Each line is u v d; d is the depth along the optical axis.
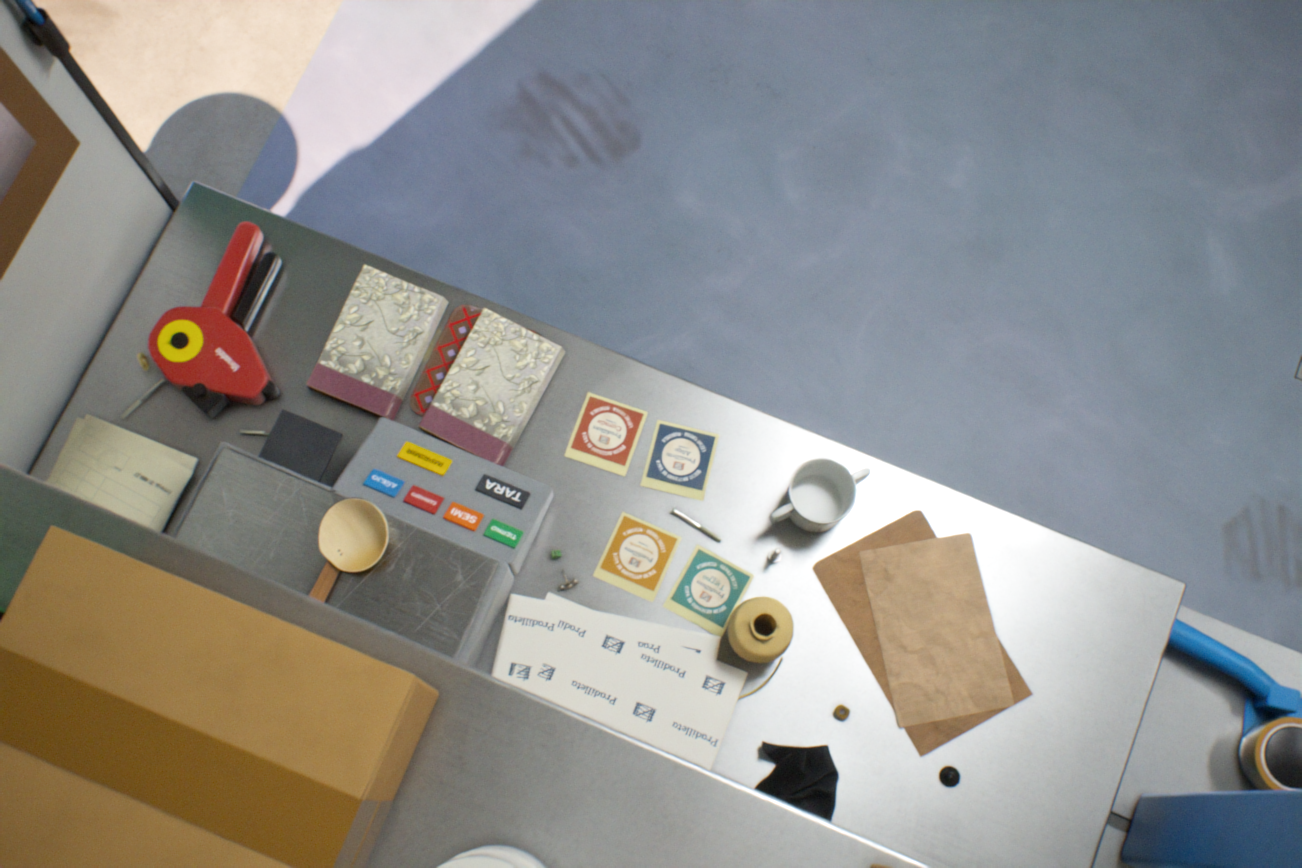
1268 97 2.930
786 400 2.758
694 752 1.685
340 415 1.814
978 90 2.929
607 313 2.801
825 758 1.685
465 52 2.942
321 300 1.853
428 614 1.619
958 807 1.697
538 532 1.778
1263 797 1.477
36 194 1.577
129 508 1.768
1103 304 2.813
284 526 1.643
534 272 2.821
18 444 1.782
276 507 1.649
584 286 2.814
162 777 0.848
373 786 0.866
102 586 0.877
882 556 1.771
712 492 1.792
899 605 1.755
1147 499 2.714
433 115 2.906
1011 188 2.875
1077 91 2.931
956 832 1.690
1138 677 1.738
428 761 0.968
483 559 1.636
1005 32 2.964
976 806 1.698
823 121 2.909
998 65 2.944
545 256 2.830
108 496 1.771
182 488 1.774
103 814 0.842
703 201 2.862
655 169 2.879
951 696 1.728
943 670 1.736
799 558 1.772
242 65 2.931
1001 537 1.781
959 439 2.741
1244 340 2.797
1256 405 2.763
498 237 2.839
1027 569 1.771
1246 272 2.833
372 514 1.625
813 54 2.947
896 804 1.698
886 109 2.917
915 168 2.884
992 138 2.902
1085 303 2.814
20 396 1.741
